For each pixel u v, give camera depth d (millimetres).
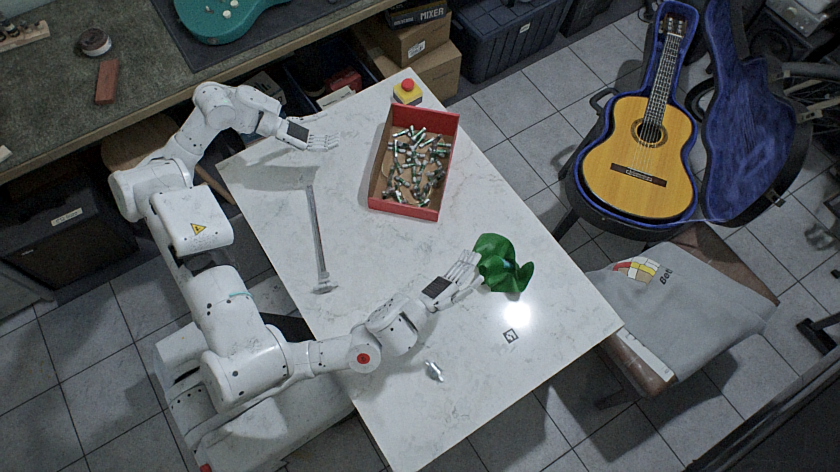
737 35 1800
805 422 1236
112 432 1969
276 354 948
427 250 1486
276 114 1348
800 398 1269
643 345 1603
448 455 1938
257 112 1345
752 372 2060
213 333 918
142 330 2132
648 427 1977
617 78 2671
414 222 1522
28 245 1894
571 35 2783
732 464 1190
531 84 2654
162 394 2027
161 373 1756
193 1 1714
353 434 1968
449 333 1388
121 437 1962
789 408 1254
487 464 1925
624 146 1802
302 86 2472
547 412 2001
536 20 2452
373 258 1476
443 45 2398
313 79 2385
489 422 1985
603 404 1934
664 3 2101
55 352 2094
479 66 2507
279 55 1724
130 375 2057
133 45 1706
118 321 2147
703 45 2589
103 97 1593
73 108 1601
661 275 1667
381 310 1194
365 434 1968
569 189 1811
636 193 1726
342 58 2561
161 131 1987
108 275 2224
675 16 2102
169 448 1946
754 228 2321
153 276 2228
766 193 1422
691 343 1600
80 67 1668
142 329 2133
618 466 1921
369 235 1505
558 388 2037
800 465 1190
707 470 1225
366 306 1418
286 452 1674
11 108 1602
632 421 1986
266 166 1601
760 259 2260
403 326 1175
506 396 1321
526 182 2418
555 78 2670
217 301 927
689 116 1871
